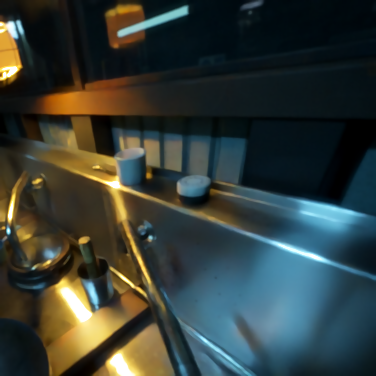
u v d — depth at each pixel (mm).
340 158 420
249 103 442
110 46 3416
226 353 604
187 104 538
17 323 715
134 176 641
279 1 2012
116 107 718
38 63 3002
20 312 961
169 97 564
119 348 756
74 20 752
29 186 1090
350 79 333
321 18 1877
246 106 448
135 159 611
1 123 1937
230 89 456
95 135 907
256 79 417
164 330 318
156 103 601
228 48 2449
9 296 1046
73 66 831
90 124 881
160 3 2757
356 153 443
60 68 3164
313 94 369
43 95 1072
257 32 2214
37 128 1444
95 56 3356
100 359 742
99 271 870
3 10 5480
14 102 1317
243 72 455
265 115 431
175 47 2859
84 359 712
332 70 342
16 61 719
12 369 691
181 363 282
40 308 955
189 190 506
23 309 970
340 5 1777
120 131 902
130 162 617
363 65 319
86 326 787
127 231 538
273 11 2068
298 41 2035
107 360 735
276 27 2100
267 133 453
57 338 832
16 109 1342
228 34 2393
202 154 679
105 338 739
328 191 468
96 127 895
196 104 521
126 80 698
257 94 426
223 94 470
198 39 2626
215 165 676
